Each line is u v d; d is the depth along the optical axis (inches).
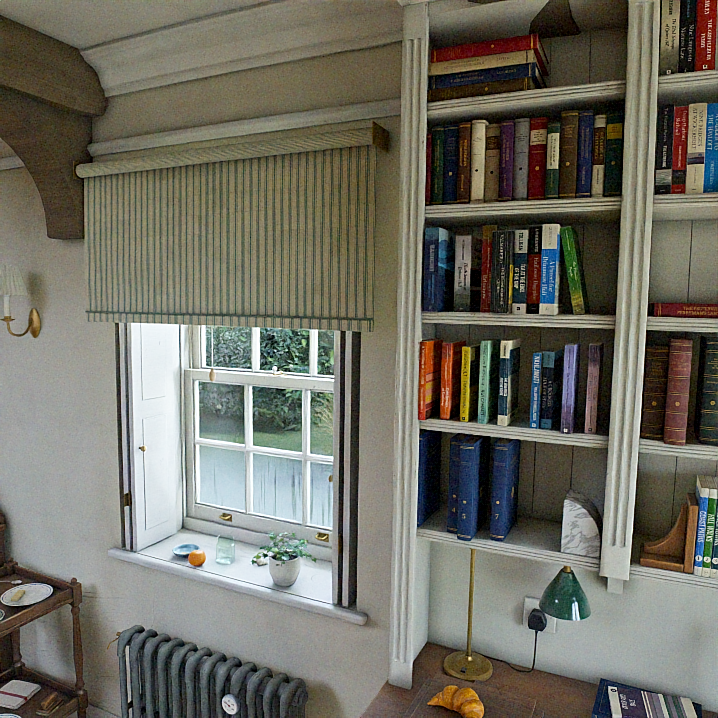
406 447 58.73
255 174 71.97
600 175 50.39
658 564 50.59
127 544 89.69
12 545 102.35
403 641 60.76
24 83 73.58
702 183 46.95
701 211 49.29
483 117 56.38
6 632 81.03
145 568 88.72
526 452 62.68
